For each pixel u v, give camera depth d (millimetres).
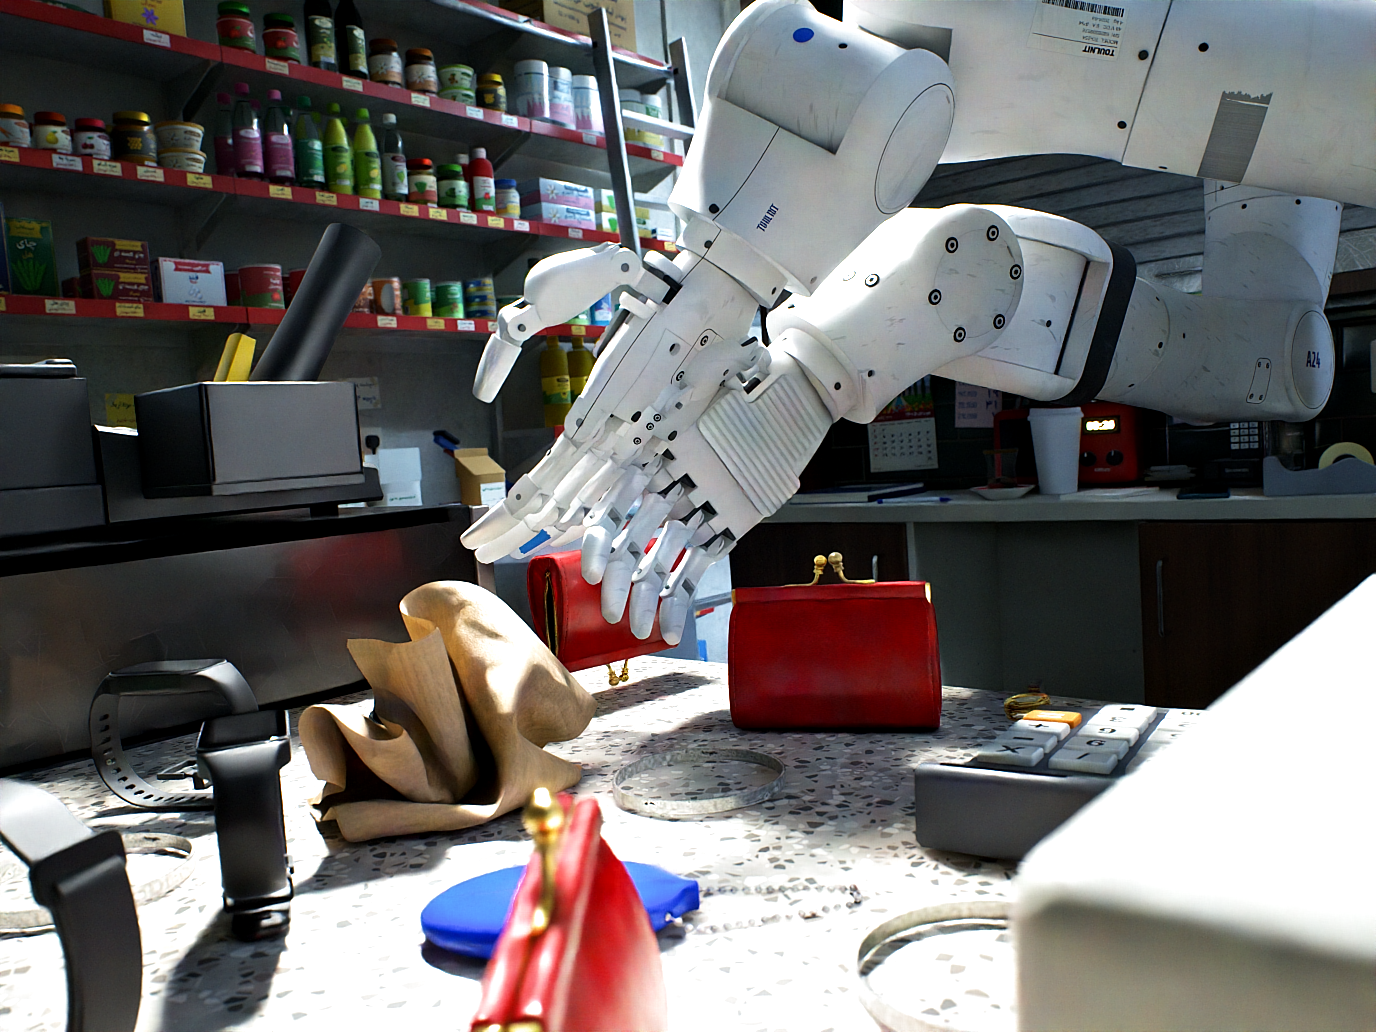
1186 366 690
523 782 396
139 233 2643
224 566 588
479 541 507
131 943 236
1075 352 623
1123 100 474
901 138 468
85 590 535
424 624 418
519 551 543
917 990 262
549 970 149
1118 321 629
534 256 3612
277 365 613
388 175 2904
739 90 489
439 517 696
